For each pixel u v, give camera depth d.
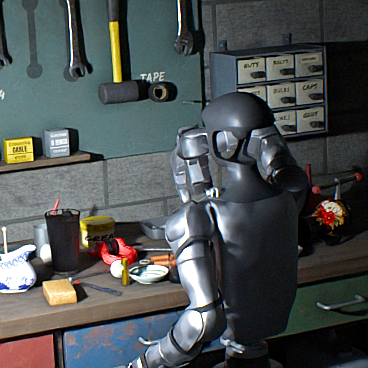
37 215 3.037
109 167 3.076
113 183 3.087
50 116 2.980
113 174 3.083
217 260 2.100
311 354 2.921
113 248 2.771
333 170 3.300
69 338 2.432
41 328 2.389
